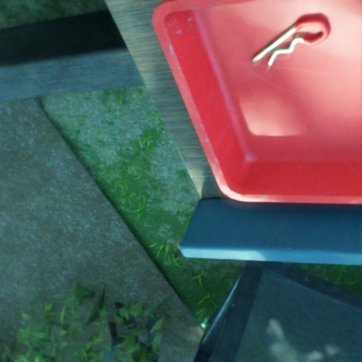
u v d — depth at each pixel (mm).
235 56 549
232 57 551
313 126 575
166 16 496
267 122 590
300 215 631
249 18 518
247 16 517
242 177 618
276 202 656
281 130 591
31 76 1645
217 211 678
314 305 1973
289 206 645
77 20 1690
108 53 1501
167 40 507
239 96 579
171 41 508
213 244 646
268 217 645
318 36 504
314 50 518
